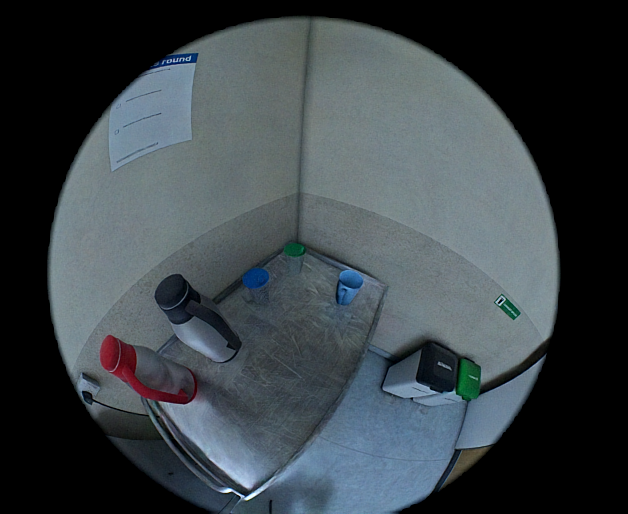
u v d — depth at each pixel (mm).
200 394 244
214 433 177
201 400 233
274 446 182
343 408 817
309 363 342
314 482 333
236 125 270
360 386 939
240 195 430
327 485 300
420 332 742
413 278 609
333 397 279
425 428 531
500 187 146
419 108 193
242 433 196
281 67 181
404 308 731
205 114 181
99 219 93
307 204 717
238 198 430
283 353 358
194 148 225
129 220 170
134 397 188
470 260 379
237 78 147
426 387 528
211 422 197
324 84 279
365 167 464
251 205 491
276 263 602
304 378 314
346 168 507
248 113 267
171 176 219
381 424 678
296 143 497
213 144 259
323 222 731
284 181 569
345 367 334
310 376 318
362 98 273
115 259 161
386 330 915
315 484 315
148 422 208
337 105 336
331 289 520
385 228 569
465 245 371
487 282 343
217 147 274
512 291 229
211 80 107
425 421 585
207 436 165
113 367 66
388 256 633
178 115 130
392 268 653
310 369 331
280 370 325
